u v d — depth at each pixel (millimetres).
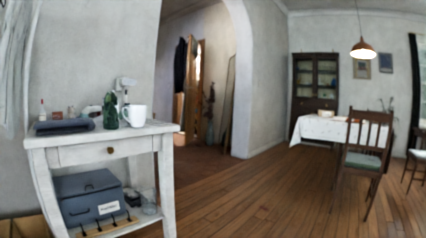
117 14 1093
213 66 3677
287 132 4107
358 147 1105
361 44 1524
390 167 1997
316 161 2638
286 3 3352
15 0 270
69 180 806
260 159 2794
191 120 3653
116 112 721
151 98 1439
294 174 2171
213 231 1142
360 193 1464
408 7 1641
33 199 716
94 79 1058
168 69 4618
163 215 975
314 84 3281
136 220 865
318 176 2054
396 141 2432
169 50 4571
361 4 2439
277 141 3787
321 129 1672
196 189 1780
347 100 3167
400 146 2361
